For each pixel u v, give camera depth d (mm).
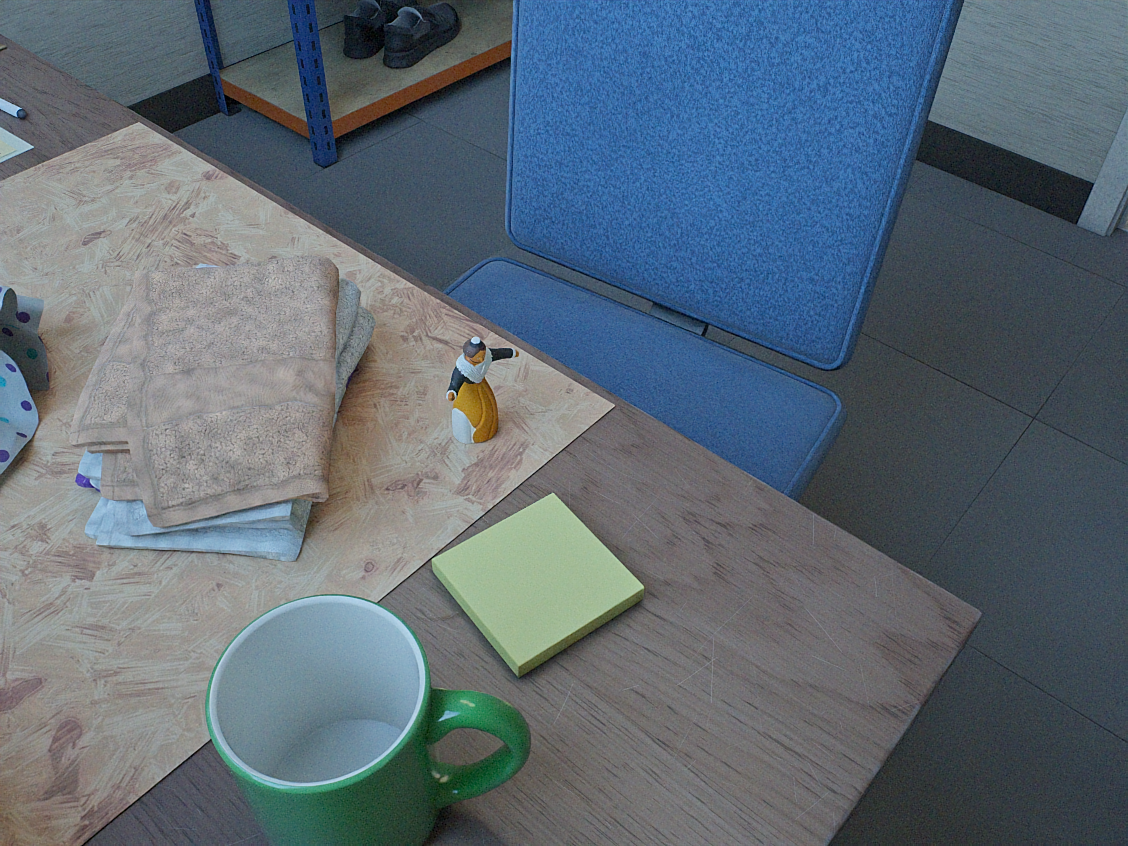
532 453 561
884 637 480
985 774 1207
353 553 509
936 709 1270
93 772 421
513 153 1096
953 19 779
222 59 2293
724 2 863
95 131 814
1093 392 1711
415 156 2220
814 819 415
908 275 1942
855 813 1170
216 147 2235
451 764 408
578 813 415
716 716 449
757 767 432
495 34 2455
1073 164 2032
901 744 1235
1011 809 1175
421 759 356
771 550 517
